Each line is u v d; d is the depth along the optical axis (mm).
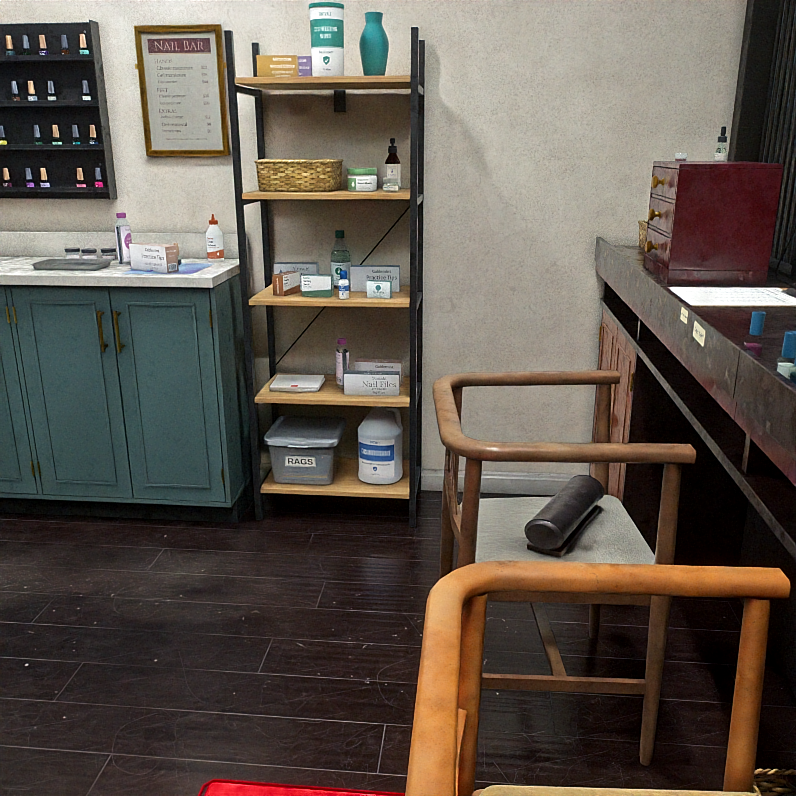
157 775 1696
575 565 1058
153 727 1835
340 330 2931
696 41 2513
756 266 1935
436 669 850
